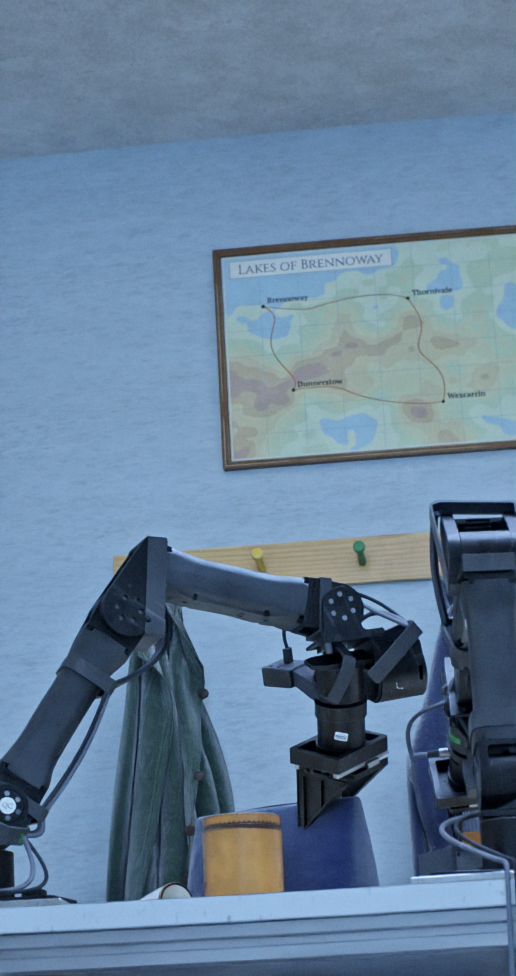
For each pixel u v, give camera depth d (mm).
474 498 4370
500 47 4228
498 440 4375
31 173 4623
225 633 4394
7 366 4555
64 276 4572
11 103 4395
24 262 4590
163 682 4256
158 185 4578
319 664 2966
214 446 4463
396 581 4354
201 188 4563
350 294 4464
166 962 2687
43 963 2708
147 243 4559
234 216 4542
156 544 2926
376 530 4387
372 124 4535
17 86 4327
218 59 4251
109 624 2894
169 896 2976
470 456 4385
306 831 3040
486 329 4413
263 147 4560
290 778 4326
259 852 2858
